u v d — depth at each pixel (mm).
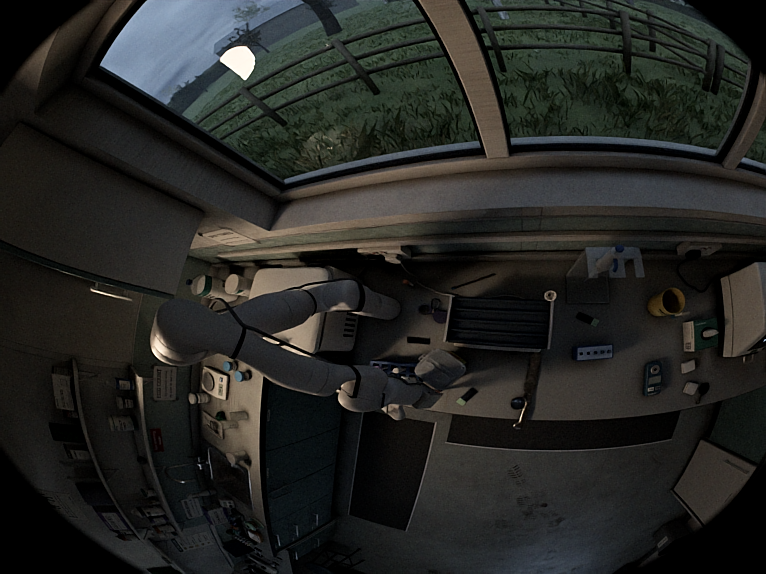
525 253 748
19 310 361
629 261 641
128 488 474
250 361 311
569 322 676
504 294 791
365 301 704
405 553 959
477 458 1273
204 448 1079
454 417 1454
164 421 968
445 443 1400
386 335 903
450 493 1204
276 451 1061
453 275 882
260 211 770
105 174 365
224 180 639
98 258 383
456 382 752
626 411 487
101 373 729
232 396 1104
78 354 638
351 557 1033
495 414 664
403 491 1322
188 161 525
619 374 548
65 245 298
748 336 239
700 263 502
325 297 651
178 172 506
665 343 505
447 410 727
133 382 809
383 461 1487
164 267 552
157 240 531
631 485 666
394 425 1578
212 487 956
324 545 1189
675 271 551
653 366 482
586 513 690
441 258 871
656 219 410
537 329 622
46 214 238
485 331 670
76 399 459
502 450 1238
